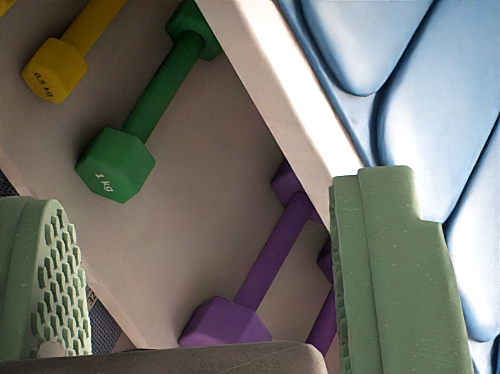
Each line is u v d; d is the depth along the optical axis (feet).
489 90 3.205
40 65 3.372
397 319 0.496
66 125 3.600
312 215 4.436
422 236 0.533
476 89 3.146
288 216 4.291
